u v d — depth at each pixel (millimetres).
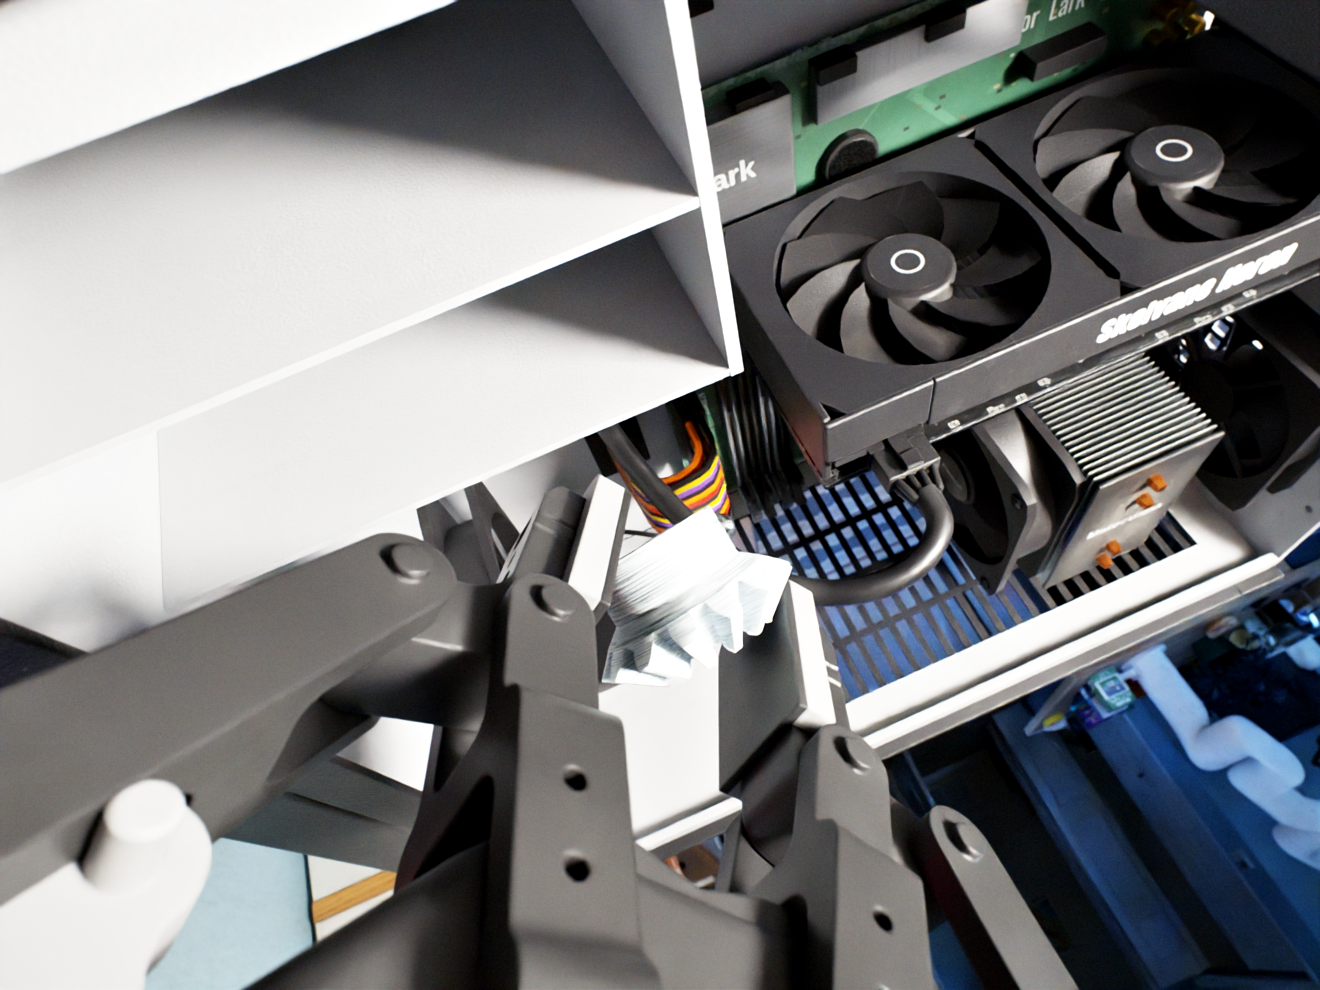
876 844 101
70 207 138
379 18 67
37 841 54
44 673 62
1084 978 6879
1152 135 276
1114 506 319
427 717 101
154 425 109
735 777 126
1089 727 2507
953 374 240
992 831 7543
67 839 57
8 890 55
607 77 131
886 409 242
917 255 267
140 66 64
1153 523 358
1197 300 259
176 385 111
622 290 160
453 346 160
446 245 116
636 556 129
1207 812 4450
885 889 88
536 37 140
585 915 65
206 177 136
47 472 108
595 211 115
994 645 416
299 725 92
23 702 60
